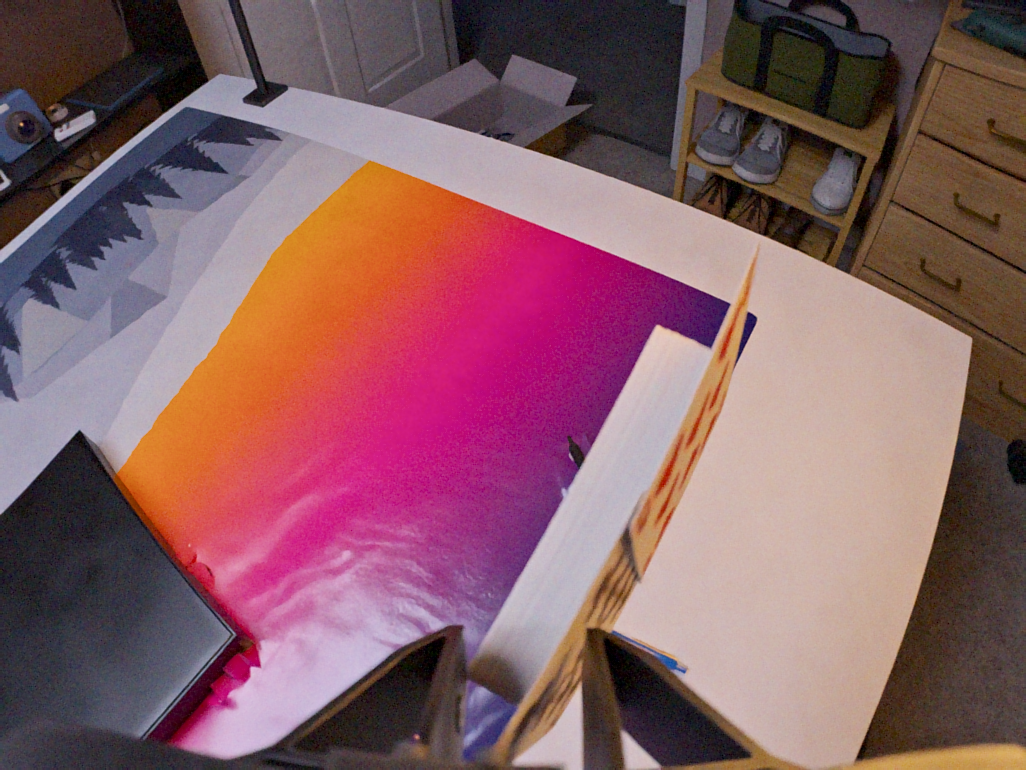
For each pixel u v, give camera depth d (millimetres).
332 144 811
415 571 473
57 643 402
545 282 633
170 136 892
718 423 531
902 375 544
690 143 1486
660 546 473
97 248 741
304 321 626
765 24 1115
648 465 128
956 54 793
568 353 582
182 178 809
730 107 1478
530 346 589
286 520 503
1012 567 1120
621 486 128
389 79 1937
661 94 2210
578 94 2227
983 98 823
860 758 941
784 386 547
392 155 781
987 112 835
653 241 660
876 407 527
